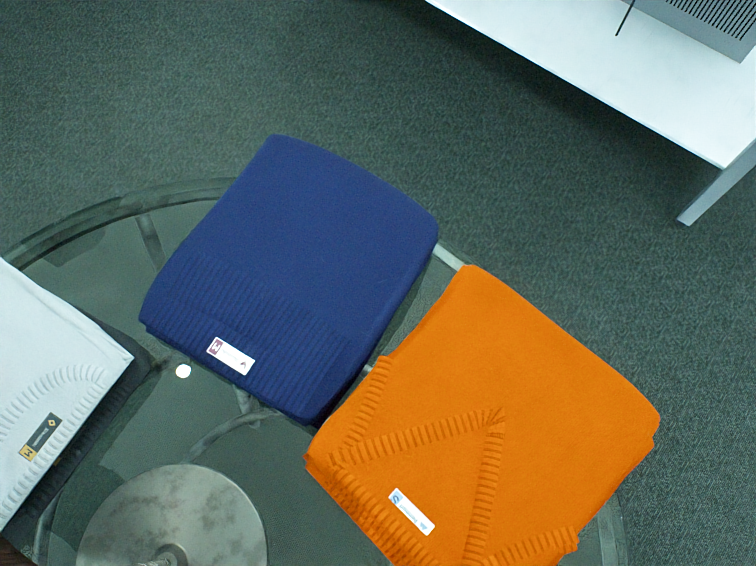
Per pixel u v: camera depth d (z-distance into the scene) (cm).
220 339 72.6
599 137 175.0
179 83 180.9
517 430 67.4
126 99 179.0
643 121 150.0
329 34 186.8
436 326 71.0
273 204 78.8
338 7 190.2
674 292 159.7
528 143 174.3
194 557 69.4
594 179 170.5
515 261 162.5
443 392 68.5
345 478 65.4
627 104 151.4
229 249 76.6
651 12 159.2
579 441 67.0
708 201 152.3
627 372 152.8
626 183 170.1
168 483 72.6
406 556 67.0
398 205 78.8
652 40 157.8
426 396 68.3
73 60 183.5
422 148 173.7
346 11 189.7
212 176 170.7
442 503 65.1
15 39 186.1
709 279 160.9
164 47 185.1
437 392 68.5
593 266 162.0
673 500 142.9
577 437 67.1
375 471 66.2
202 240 77.2
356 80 181.3
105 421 73.0
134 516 71.2
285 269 75.9
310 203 78.8
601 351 154.5
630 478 144.5
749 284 160.4
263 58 183.8
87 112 177.5
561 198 168.6
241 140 174.5
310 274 75.8
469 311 71.6
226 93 179.7
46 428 70.3
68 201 168.1
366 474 66.1
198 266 75.1
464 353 69.9
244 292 74.1
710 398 150.7
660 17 158.7
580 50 156.7
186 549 69.7
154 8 190.0
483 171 171.3
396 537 63.5
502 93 179.8
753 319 157.3
